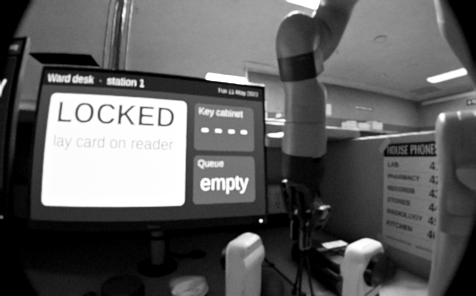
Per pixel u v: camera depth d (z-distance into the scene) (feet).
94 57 12.079
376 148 2.019
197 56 12.302
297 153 1.144
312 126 1.104
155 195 1.454
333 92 15.137
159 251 1.715
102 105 1.427
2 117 1.190
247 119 1.730
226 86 1.715
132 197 1.409
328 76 14.688
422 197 1.553
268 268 1.531
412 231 1.611
